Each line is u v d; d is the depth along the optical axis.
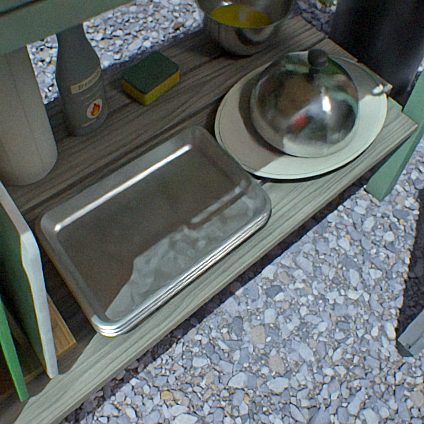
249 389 0.795
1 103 0.593
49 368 0.513
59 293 0.619
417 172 1.093
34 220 0.680
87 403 0.753
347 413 0.772
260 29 0.824
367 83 0.861
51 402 0.543
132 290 0.605
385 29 1.002
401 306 0.883
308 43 0.959
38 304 0.418
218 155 0.721
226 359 0.812
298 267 0.931
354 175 0.767
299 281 0.913
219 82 0.874
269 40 0.865
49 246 0.602
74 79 0.692
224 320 0.848
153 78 0.820
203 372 0.807
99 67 0.727
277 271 0.923
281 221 0.707
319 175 0.762
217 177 0.719
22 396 0.507
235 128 0.779
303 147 0.739
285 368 0.813
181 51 0.918
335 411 0.784
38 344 0.513
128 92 0.836
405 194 1.044
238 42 0.847
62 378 0.559
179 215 0.675
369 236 0.983
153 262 0.630
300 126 0.723
